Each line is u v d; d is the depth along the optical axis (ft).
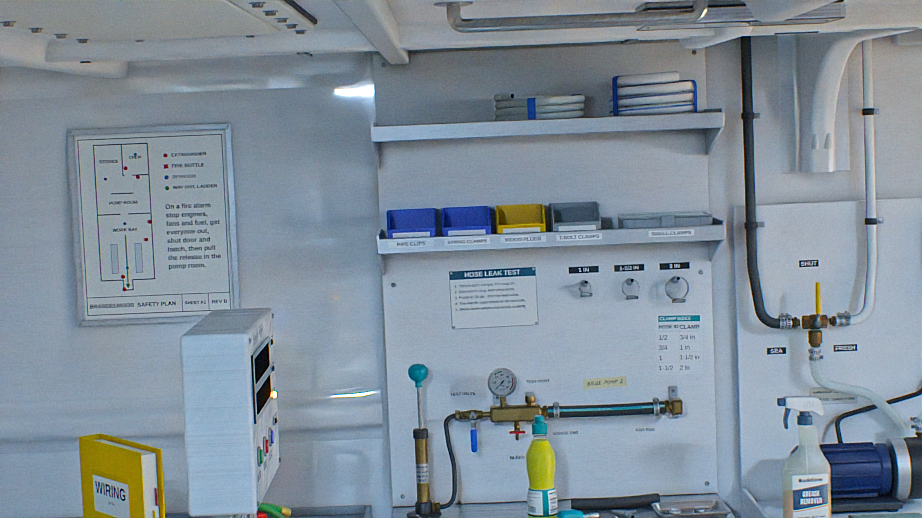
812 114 12.635
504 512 12.778
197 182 12.942
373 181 12.971
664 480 13.105
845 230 12.958
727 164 12.978
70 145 12.899
